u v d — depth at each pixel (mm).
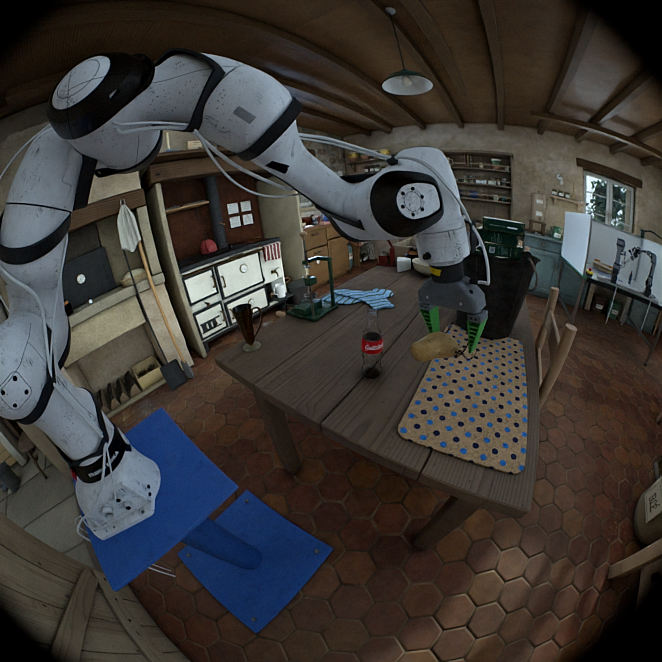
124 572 164
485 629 237
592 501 458
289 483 1052
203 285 2003
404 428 435
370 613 456
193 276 1906
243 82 152
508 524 624
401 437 422
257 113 179
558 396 1142
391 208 254
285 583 595
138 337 2001
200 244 2504
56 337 207
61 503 673
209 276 2028
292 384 599
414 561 627
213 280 2029
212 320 2155
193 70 129
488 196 2735
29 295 162
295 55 1099
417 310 881
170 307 1775
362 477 1045
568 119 934
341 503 937
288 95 190
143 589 443
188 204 2025
